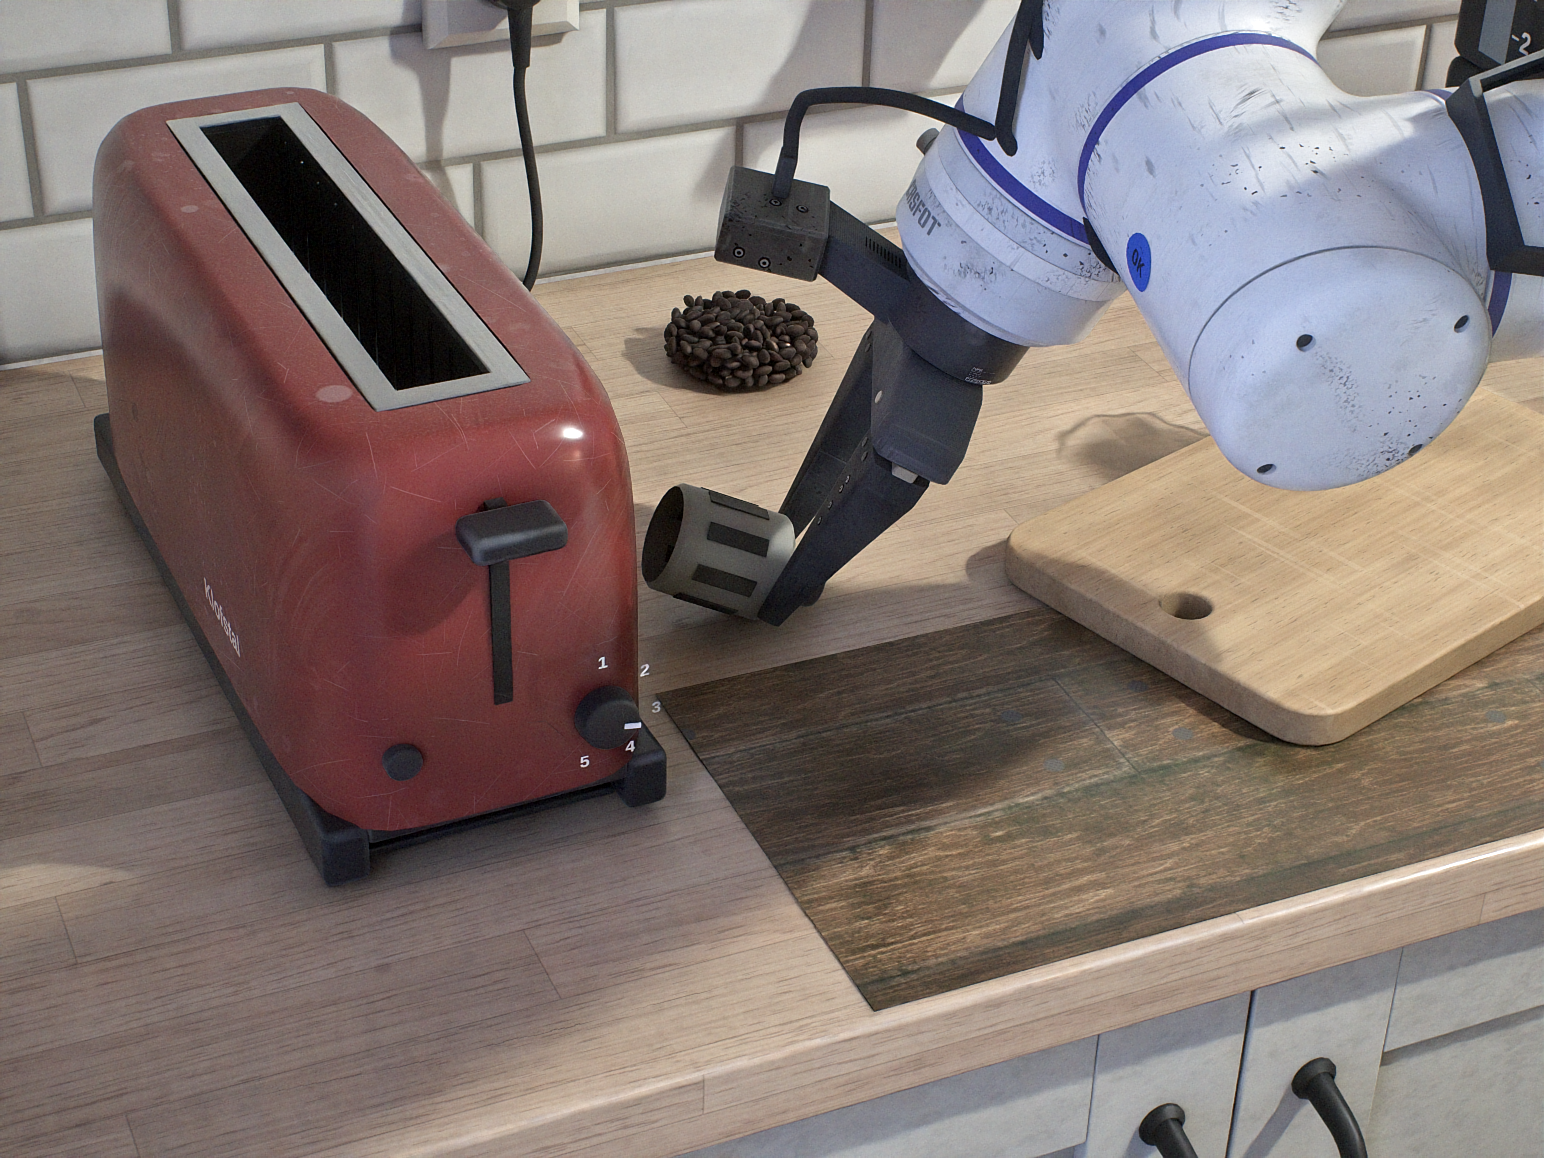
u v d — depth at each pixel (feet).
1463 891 3.504
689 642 3.861
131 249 3.662
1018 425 4.436
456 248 3.543
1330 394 2.939
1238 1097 3.646
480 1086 3.074
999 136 3.324
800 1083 3.175
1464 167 3.031
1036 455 4.352
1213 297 2.949
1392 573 3.954
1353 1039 3.678
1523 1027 3.869
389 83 4.536
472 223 4.736
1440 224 3.004
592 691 3.330
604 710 3.312
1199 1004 3.403
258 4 4.375
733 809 3.529
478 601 3.191
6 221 4.393
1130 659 3.850
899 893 3.386
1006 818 3.524
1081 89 3.221
